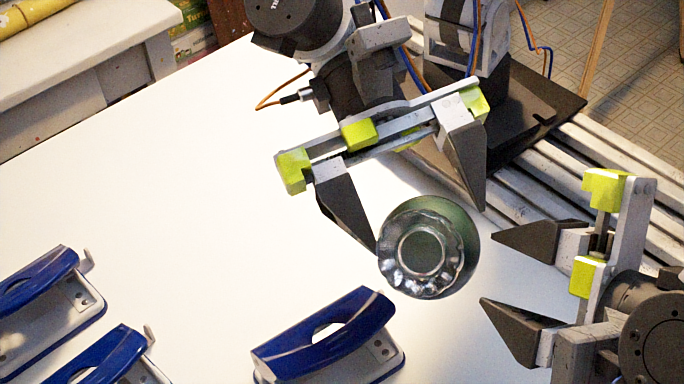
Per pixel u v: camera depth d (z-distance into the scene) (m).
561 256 0.481
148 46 1.315
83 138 1.016
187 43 1.797
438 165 0.877
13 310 0.728
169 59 1.358
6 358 0.767
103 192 0.945
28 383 0.768
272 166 0.959
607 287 0.460
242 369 0.766
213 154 0.980
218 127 1.014
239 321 0.805
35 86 1.186
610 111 2.083
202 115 1.033
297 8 0.531
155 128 1.021
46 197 0.945
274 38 0.540
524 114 0.913
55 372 0.712
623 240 0.462
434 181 0.925
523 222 0.830
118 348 0.699
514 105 0.925
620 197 0.459
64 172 0.974
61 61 1.215
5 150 1.226
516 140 0.895
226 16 1.741
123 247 0.883
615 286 0.458
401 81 0.620
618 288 0.456
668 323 0.361
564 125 0.919
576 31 2.336
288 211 0.906
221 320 0.807
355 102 0.579
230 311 0.814
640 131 2.023
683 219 0.841
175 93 1.068
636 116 2.063
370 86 0.570
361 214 0.559
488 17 0.818
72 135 1.021
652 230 0.802
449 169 0.871
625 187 0.459
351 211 0.558
